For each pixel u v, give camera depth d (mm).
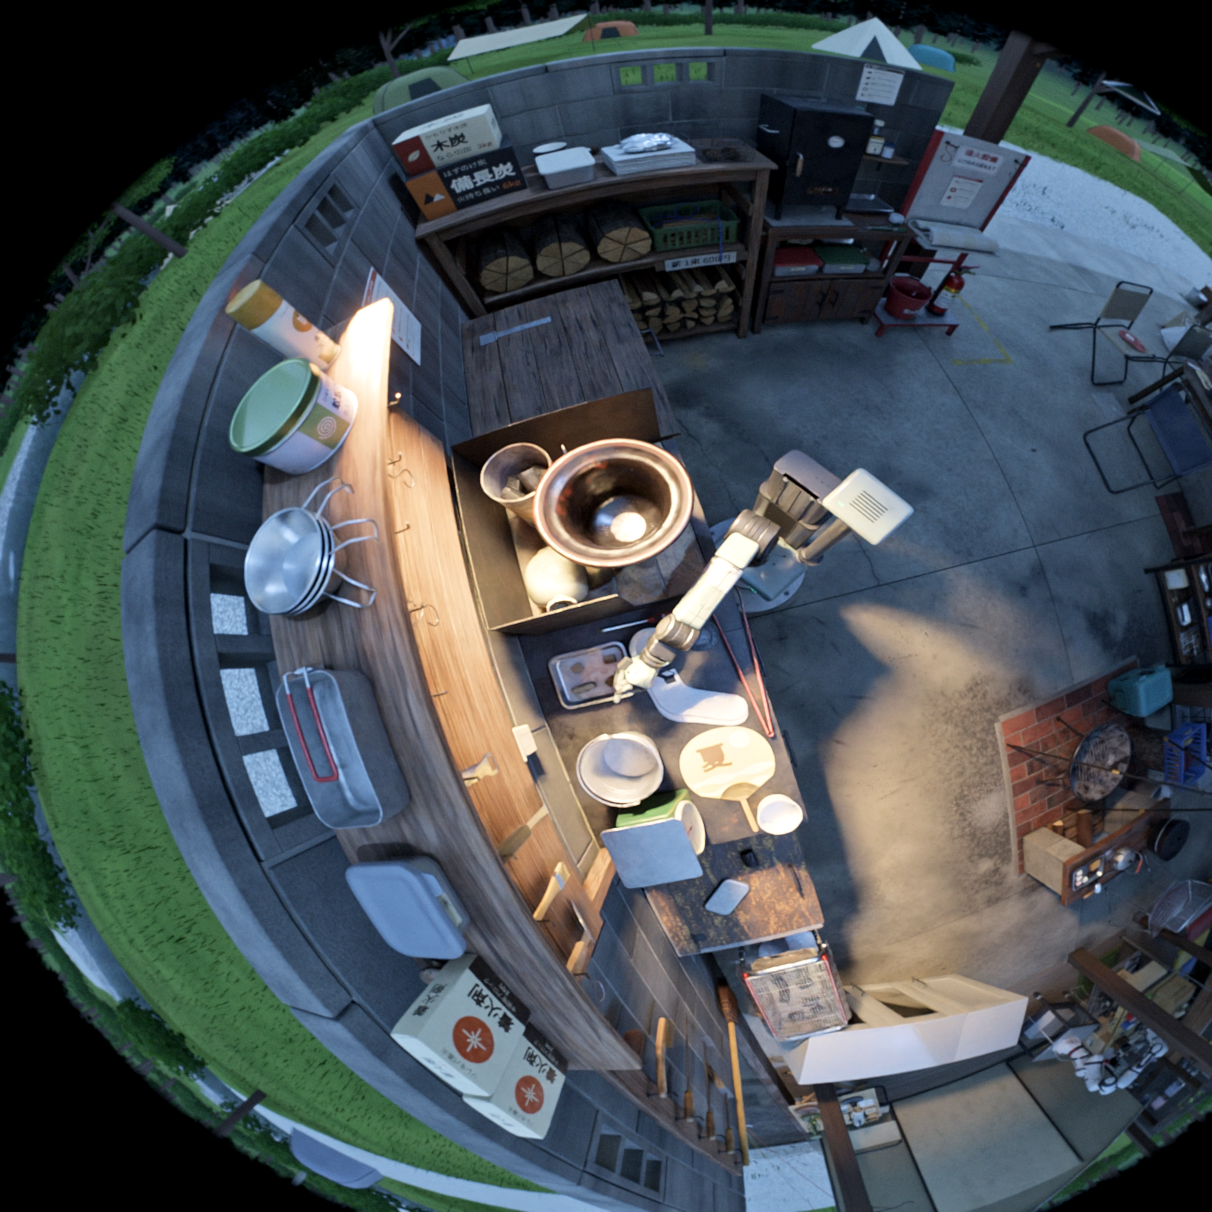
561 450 1118
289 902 273
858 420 2084
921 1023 1248
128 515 238
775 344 2110
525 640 1230
